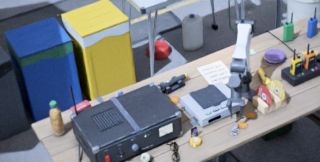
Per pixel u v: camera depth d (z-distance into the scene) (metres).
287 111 3.117
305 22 3.753
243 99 2.939
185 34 4.791
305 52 3.496
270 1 5.400
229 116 3.117
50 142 3.058
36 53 3.981
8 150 4.120
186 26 4.741
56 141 3.061
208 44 4.942
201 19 4.767
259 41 3.627
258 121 3.072
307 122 4.130
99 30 4.124
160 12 5.383
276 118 3.080
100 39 4.164
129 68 4.431
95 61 4.237
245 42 2.992
